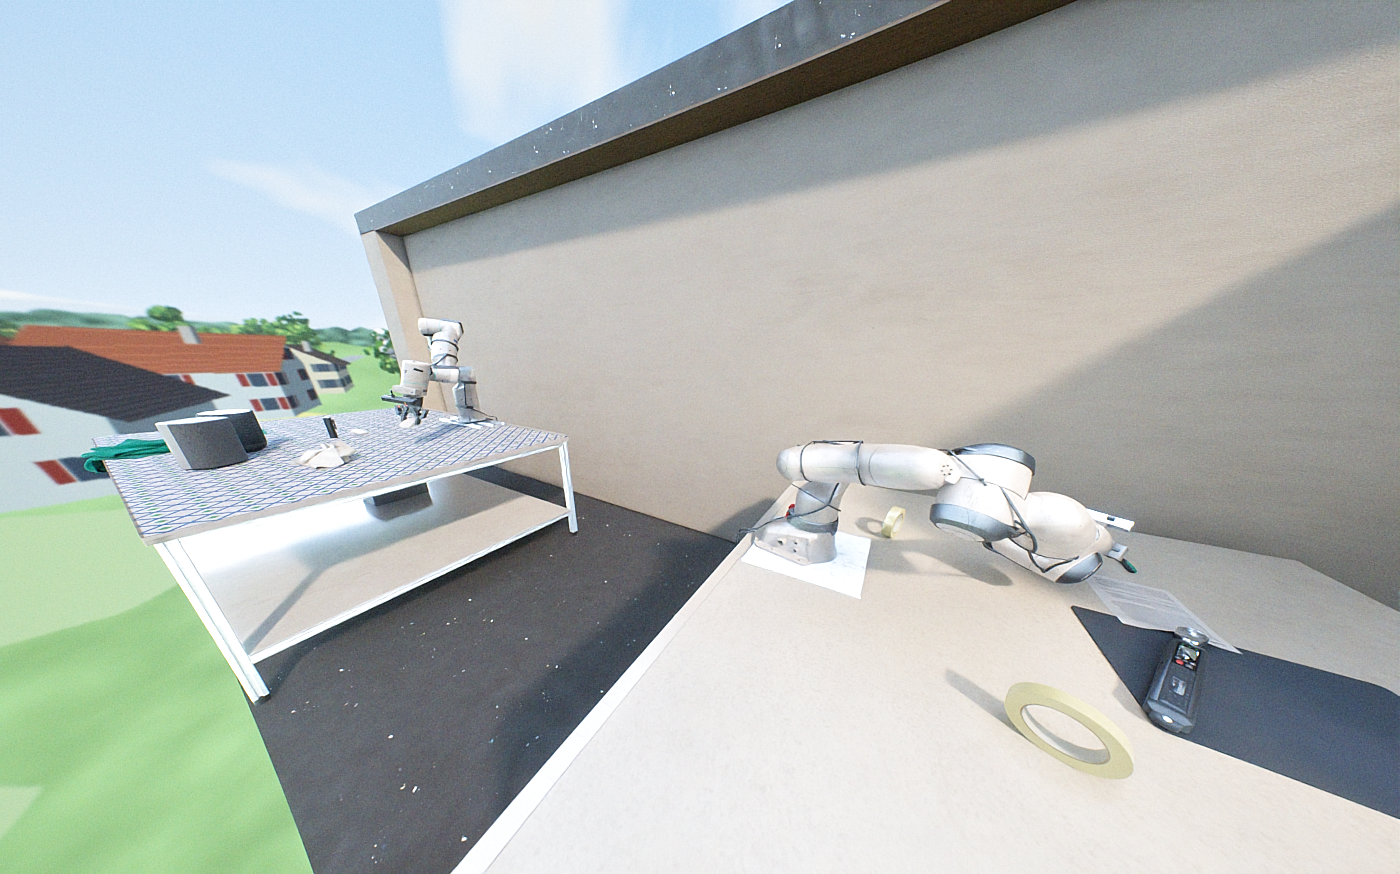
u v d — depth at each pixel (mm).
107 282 7441
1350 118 840
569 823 419
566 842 404
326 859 826
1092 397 1158
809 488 907
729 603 776
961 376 1317
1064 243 1093
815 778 464
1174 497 1133
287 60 8067
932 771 475
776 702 561
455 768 986
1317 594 854
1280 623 758
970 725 534
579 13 9860
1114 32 955
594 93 11289
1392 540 969
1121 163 1001
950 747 504
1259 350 976
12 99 6324
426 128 10141
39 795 5904
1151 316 1049
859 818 427
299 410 10121
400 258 3053
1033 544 558
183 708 7184
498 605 1593
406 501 2192
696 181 1611
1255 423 1014
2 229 6518
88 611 6870
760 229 1529
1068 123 1028
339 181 9615
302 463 1429
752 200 1512
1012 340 1216
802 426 1691
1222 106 907
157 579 7611
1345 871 413
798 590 822
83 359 7303
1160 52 930
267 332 9482
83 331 7270
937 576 881
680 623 721
